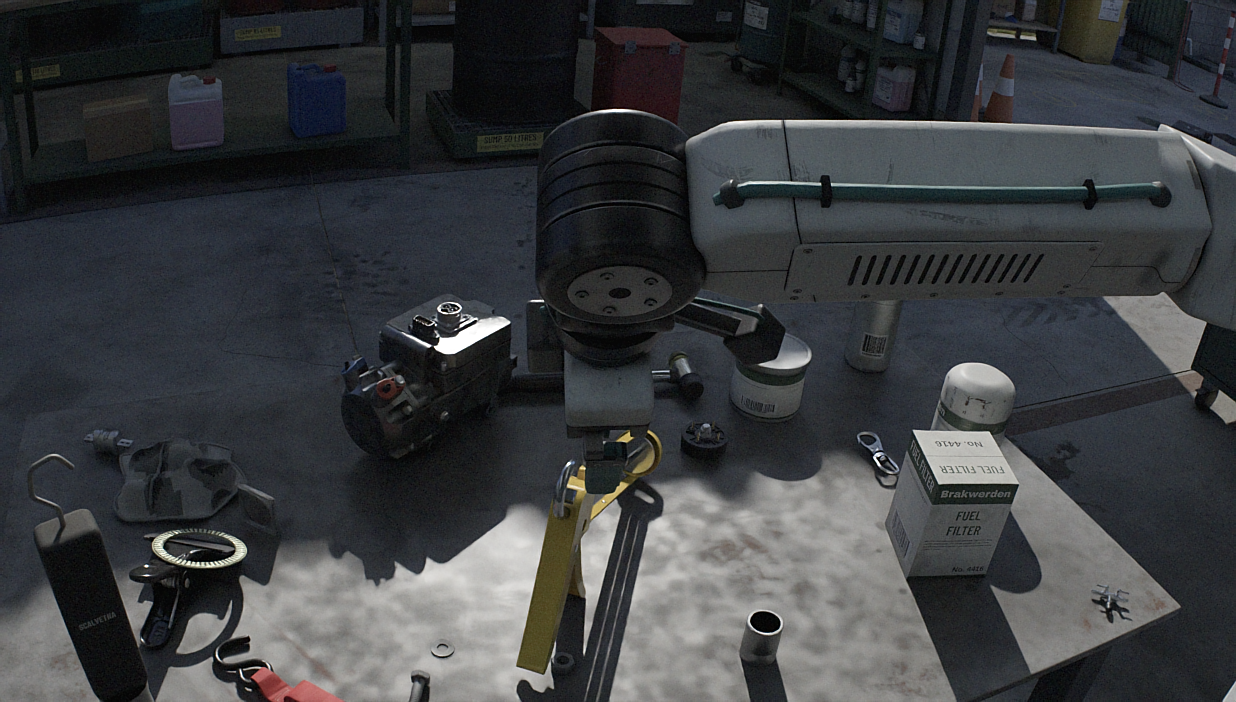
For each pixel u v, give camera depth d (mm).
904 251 446
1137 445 2849
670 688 877
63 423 1105
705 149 452
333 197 3889
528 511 1074
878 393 1350
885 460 1195
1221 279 455
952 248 444
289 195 3879
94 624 602
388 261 3431
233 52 5737
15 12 3152
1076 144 448
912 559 1016
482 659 885
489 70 4247
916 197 428
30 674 772
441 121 4463
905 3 4956
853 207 432
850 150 444
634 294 459
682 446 1191
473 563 995
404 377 1082
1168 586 2284
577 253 429
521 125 4428
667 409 1270
